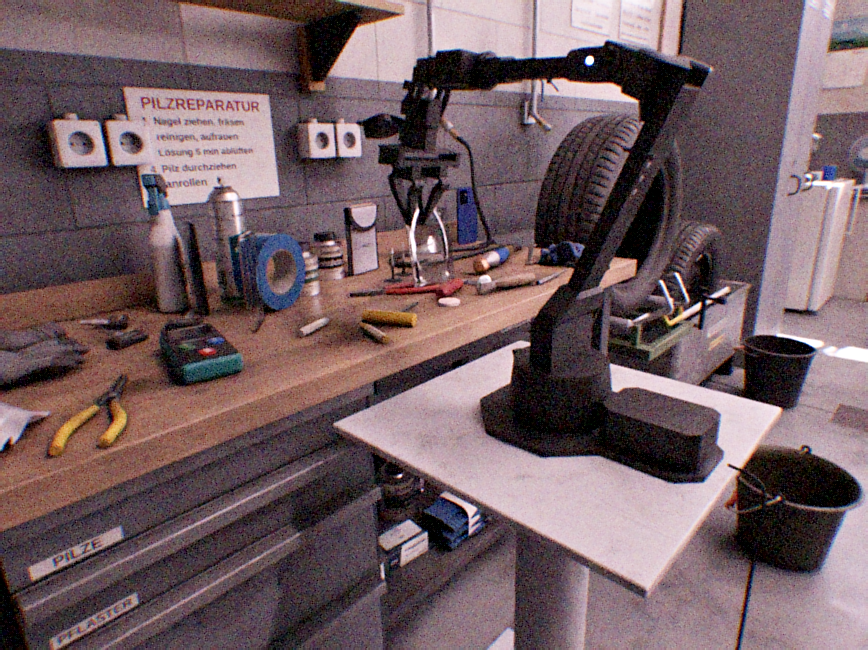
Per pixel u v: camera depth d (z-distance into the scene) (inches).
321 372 28.37
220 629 28.69
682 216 112.59
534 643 31.50
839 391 100.12
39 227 38.09
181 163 43.91
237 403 25.12
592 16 82.47
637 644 50.80
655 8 96.59
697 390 31.59
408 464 25.07
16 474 19.95
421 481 62.72
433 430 27.92
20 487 19.39
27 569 21.62
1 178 36.11
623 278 52.02
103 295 40.01
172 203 44.00
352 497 33.02
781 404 93.74
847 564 59.62
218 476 26.93
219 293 44.91
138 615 24.97
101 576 22.74
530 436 26.40
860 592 55.92
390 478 57.70
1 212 36.44
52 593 21.60
